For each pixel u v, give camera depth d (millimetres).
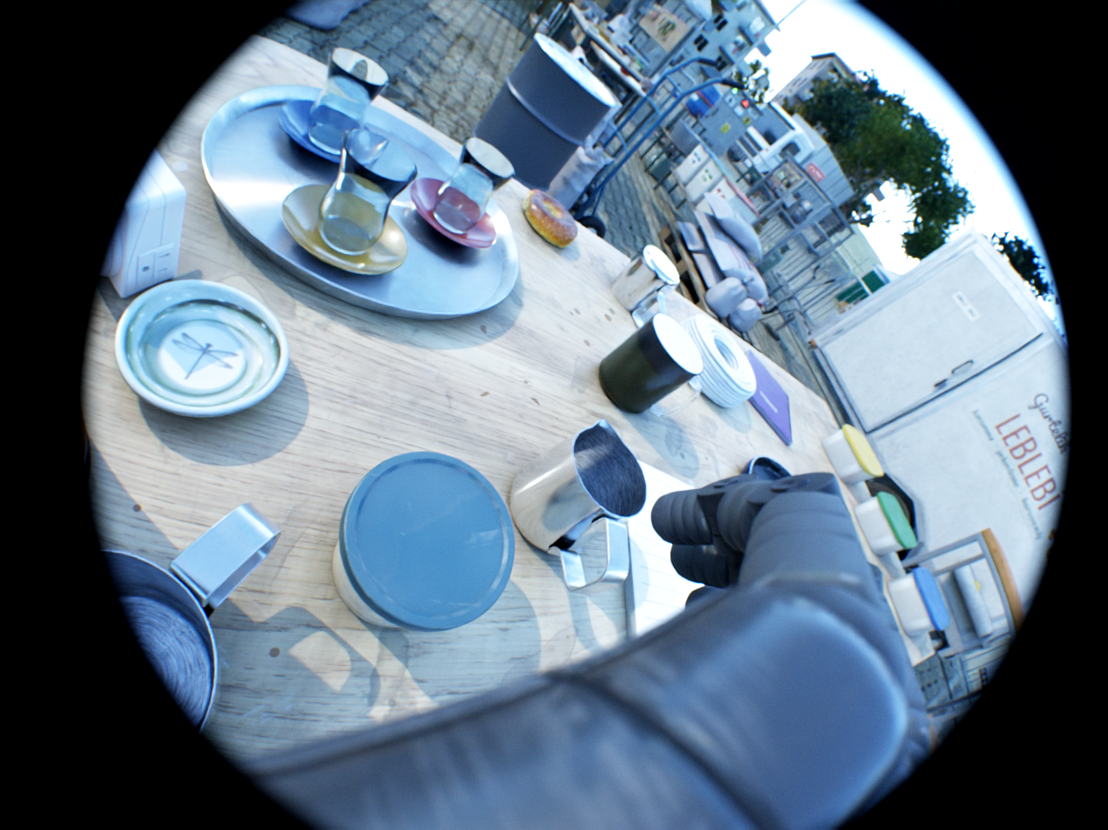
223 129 322
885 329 3132
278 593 209
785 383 1092
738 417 752
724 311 3221
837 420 4966
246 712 172
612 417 496
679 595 396
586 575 352
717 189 3995
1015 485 2225
